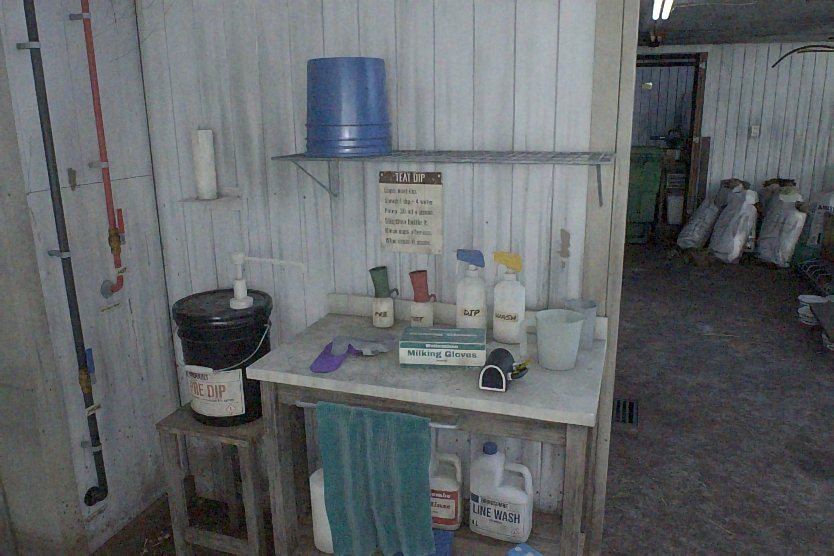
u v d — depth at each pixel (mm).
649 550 2258
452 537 1865
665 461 2831
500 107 1829
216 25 2061
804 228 6589
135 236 2233
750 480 2668
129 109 2161
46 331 1898
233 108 2116
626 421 3209
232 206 2208
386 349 1806
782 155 7110
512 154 1734
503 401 1492
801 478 2671
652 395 3488
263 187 2152
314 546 1931
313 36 1961
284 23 1983
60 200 1837
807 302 4743
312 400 1720
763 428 3101
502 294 1822
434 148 1927
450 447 2164
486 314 1898
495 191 1895
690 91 8869
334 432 1643
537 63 1766
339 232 2100
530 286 1932
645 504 2525
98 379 2115
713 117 7249
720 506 2498
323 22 1942
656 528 2377
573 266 1874
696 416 3239
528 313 1930
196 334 1885
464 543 1936
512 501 1896
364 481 1643
